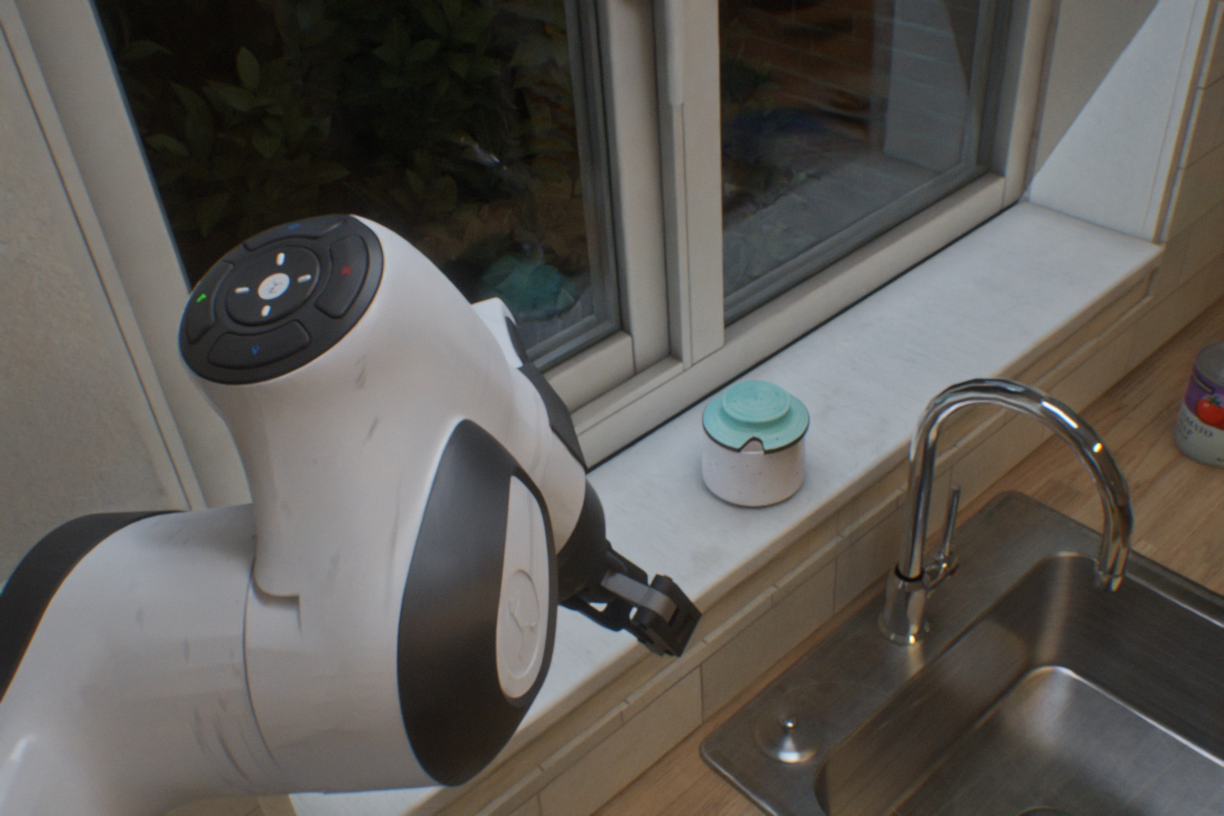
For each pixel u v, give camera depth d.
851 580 1.239
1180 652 1.246
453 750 0.337
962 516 1.353
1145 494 1.358
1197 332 1.608
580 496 0.479
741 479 1.076
